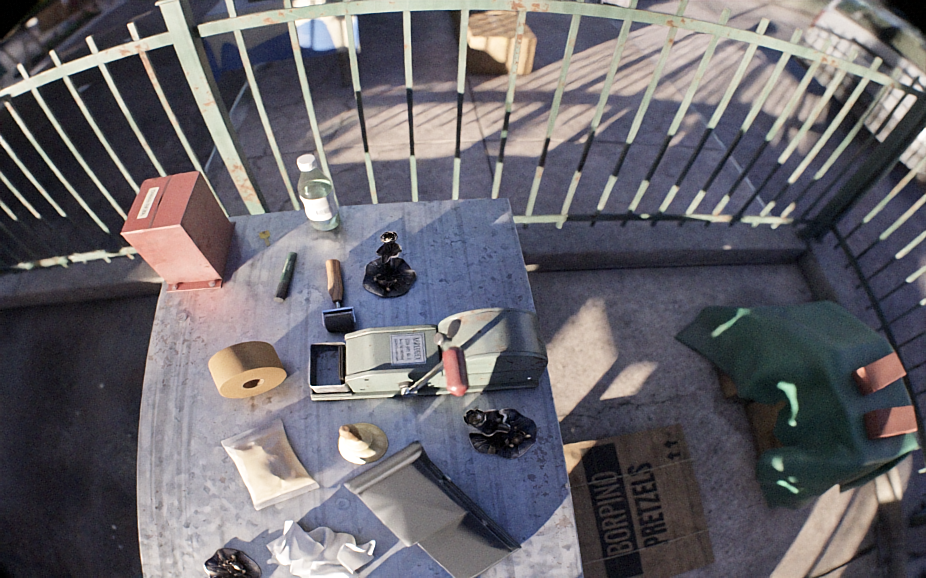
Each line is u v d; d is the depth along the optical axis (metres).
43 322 1.656
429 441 0.770
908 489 1.253
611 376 1.662
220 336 0.853
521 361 0.705
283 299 0.888
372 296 0.913
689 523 1.338
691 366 1.691
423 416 0.793
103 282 1.639
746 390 1.430
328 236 0.987
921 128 1.112
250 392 0.772
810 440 1.191
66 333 1.637
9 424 1.378
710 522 1.367
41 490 1.255
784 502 1.217
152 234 0.737
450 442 0.771
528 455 0.763
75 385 1.517
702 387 1.646
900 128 1.153
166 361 0.817
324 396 0.781
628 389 1.637
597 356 1.703
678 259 1.910
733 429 1.556
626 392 1.631
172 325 0.859
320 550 0.631
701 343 1.688
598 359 1.697
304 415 0.782
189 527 0.653
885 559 1.173
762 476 1.214
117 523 1.248
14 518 1.157
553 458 0.761
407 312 0.898
